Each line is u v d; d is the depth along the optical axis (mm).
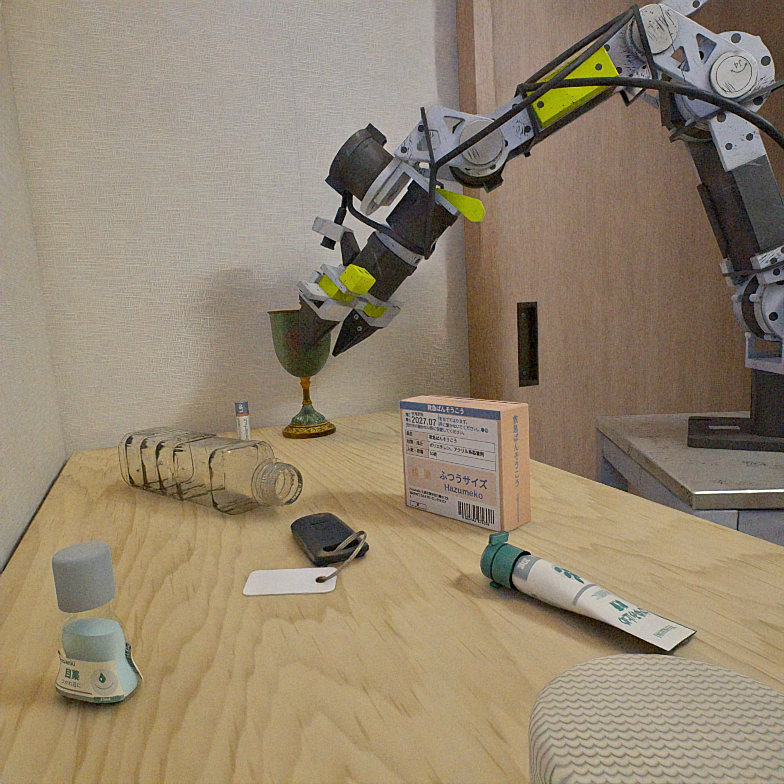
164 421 722
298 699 215
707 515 475
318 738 194
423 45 798
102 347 686
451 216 596
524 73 814
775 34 993
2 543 388
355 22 759
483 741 189
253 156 728
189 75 690
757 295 577
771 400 589
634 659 105
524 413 363
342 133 768
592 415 930
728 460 556
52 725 208
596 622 255
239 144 720
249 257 740
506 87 805
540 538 349
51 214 652
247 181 729
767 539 474
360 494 454
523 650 237
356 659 238
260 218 740
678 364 991
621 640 240
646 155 914
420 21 793
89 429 691
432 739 191
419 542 353
